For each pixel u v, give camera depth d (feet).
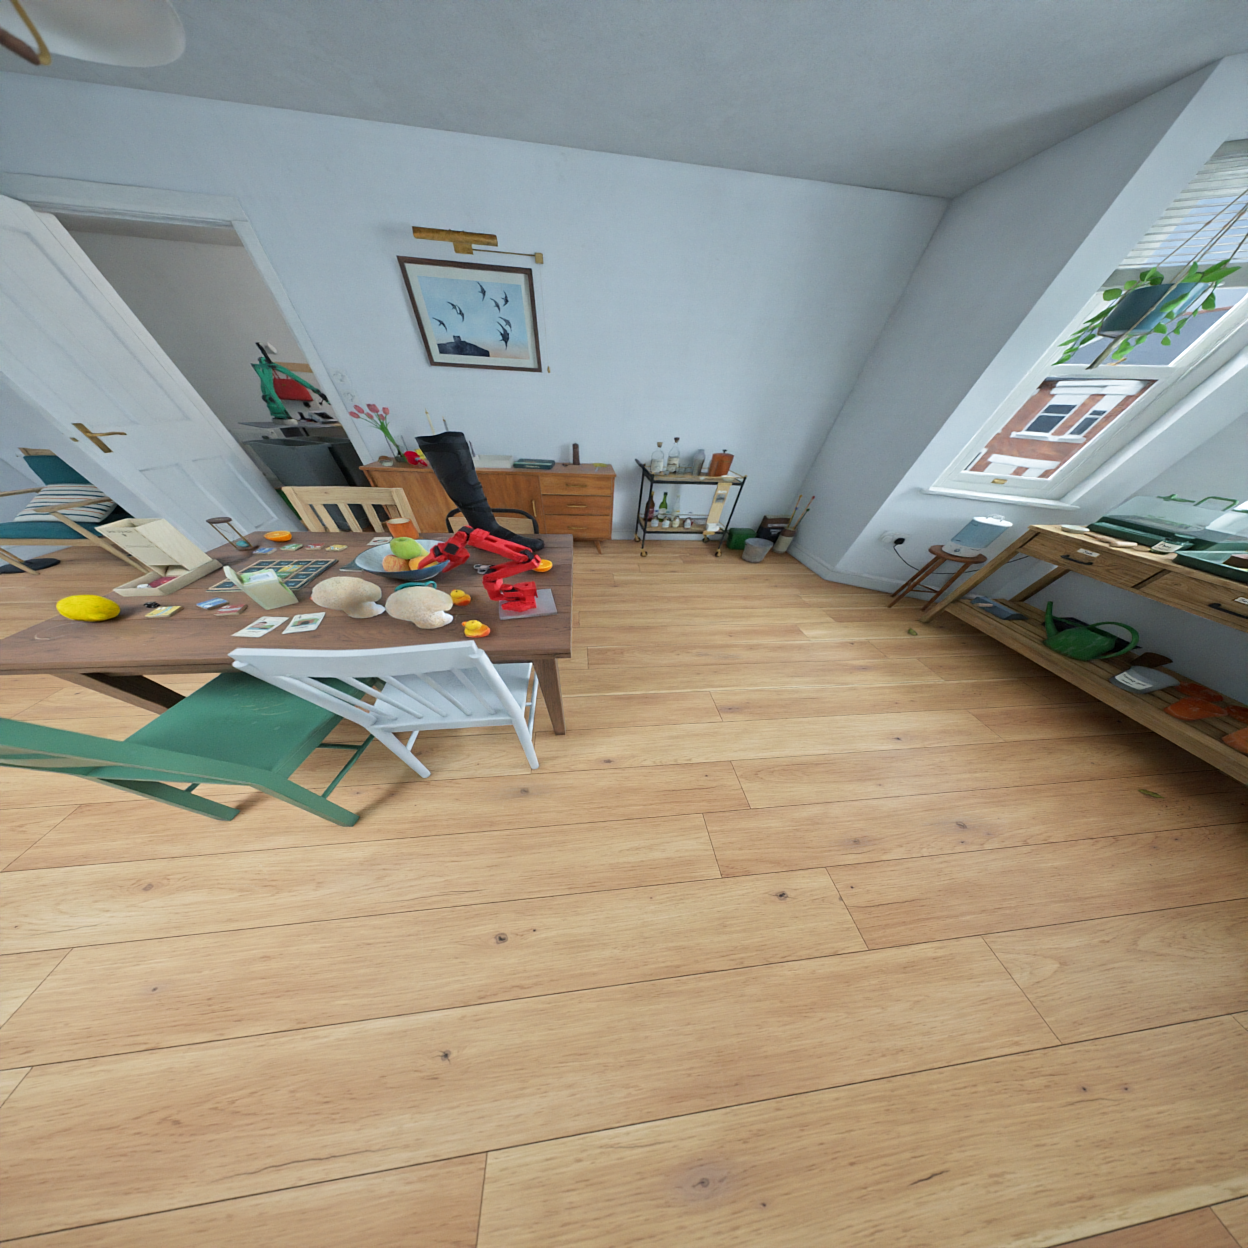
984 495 5.991
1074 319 4.578
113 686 2.550
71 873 2.831
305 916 2.672
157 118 4.264
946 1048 2.264
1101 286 4.233
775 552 9.738
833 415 7.798
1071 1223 1.789
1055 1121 2.047
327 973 2.420
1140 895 3.052
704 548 9.777
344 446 7.882
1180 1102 2.126
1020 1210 1.812
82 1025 2.180
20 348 4.520
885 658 5.812
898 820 3.514
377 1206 1.743
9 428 6.695
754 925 2.752
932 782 3.895
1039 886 3.075
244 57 3.622
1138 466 5.022
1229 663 4.502
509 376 6.698
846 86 3.577
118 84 4.053
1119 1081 2.183
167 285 8.812
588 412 7.326
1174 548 4.082
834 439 7.950
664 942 2.641
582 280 5.720
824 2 2.847
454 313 5.899
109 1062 2.068
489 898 2.820
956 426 5.523
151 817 3.215
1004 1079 2.169
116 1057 2.084
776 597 7.479
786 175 5.007
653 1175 1.847
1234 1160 1.965
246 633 2.415
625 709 4.596
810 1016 2.355
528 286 5.707
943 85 3.508
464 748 3.985
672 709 4.634
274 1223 1.696
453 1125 1.944
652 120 4.150
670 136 4.387
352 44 3.419
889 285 6.093
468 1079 2.076
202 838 3.089
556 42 3.291
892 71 3.393
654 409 7.387
